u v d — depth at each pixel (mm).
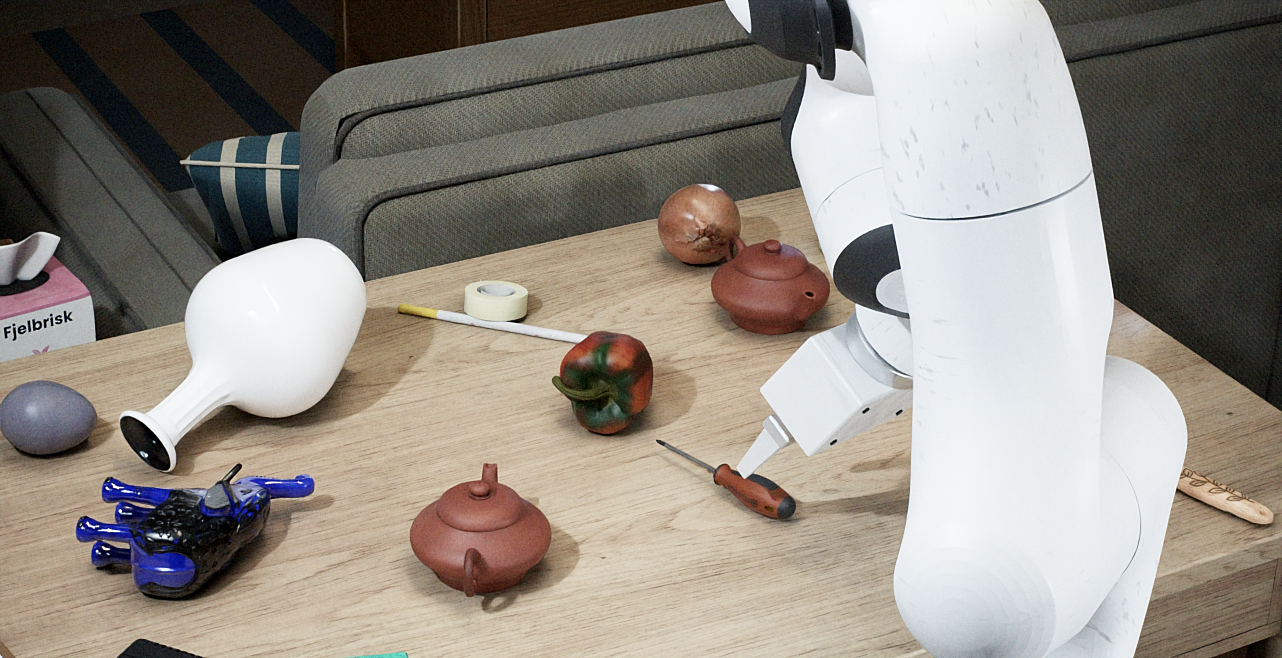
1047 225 1344
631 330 2288
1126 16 2856
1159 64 2824
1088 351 1370
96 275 2717
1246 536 1998
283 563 1948
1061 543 1353
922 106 1333
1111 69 2796
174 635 1861
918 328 1395
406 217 2447
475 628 1877
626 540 1985
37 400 2050
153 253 2706
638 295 2348
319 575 1935
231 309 2060
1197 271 2979
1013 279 1348
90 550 1958
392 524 2000
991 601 1342
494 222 2492
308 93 4692
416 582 1929
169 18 5021
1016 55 1322
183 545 1875
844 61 1564
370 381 2199
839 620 1892
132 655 1780
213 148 2746
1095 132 2814
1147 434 1453
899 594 1384
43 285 2406
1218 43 2857
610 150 2531
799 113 1813
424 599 1909
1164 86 2837
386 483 2053
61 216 2826
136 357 2231
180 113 4606
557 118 2561
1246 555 1990
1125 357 2256
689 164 2573
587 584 1930
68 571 1932
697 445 2113
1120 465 1420
